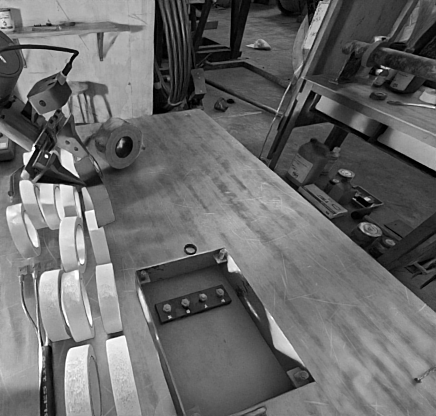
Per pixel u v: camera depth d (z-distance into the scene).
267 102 3.213
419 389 0.352
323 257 0.508
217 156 0.769
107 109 2.500
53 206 0.490
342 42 1.313
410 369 0.369
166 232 0.559
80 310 0.332
